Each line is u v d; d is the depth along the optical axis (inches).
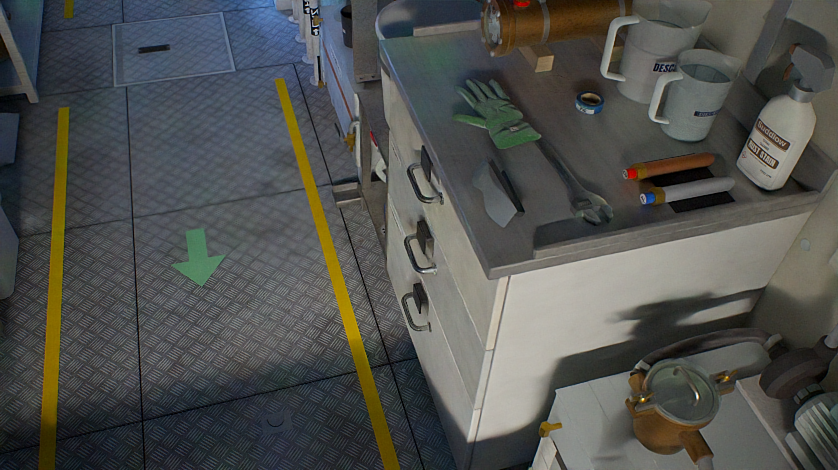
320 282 91.53
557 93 60.90
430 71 62.46
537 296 51.40
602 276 51.97
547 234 49.59
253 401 79.65
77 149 107.25
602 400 54.33
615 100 60.52
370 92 87.50
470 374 60.30
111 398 79.29
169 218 98.25
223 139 110.01
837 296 53.14
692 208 51.82
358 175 104.73
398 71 62.29
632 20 55.71
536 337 55.46
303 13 125.64
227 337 85.32
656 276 54.11
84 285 89.86
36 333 84.75
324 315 88.02
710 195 52.83
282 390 80.72
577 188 52.28
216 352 83.84
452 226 57.33
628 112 59.44
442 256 62.01
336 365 83.21
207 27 131.39
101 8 134.56
